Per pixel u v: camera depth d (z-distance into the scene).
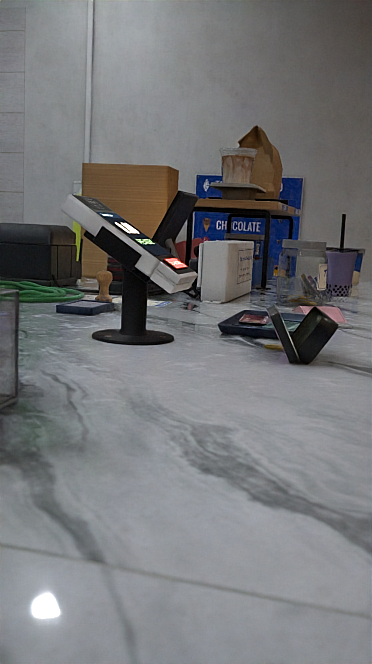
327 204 3.071
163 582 0.267
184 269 0.817
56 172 3.409
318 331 0.712
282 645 0.230
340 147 3.019
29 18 3.329
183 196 1.486
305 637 0.236
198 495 0.356
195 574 0.275
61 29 3.292
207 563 0.284
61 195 3.420
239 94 3.106
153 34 3.173
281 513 0.339
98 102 3.295
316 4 2.959
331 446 0.450
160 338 0.820
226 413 0.518
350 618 0.249
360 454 0.437
